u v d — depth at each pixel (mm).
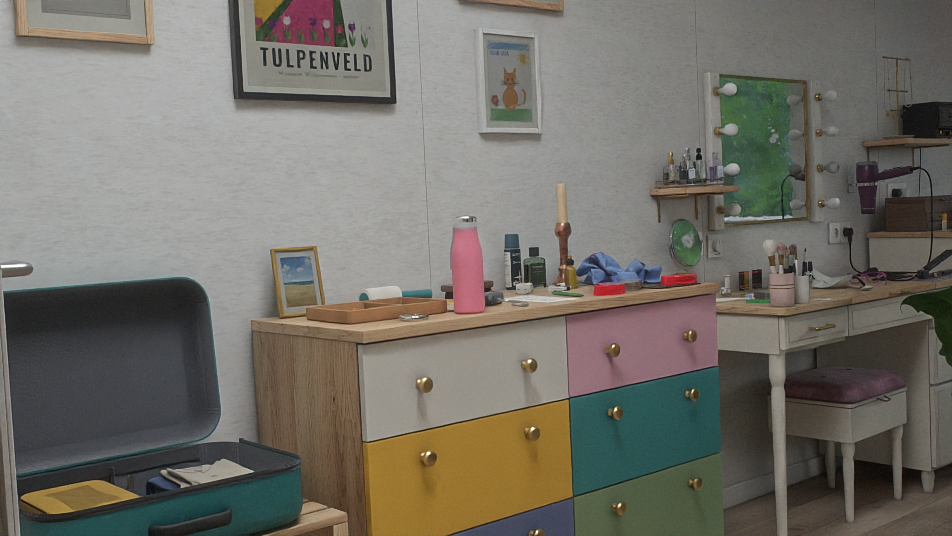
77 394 2238
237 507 1971
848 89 4277
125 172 2329
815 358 4141
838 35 4224
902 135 4295
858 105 4329
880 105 4444
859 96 4333
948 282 3796
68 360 2233
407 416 2257
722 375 3750
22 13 2162
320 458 2328
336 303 2691
